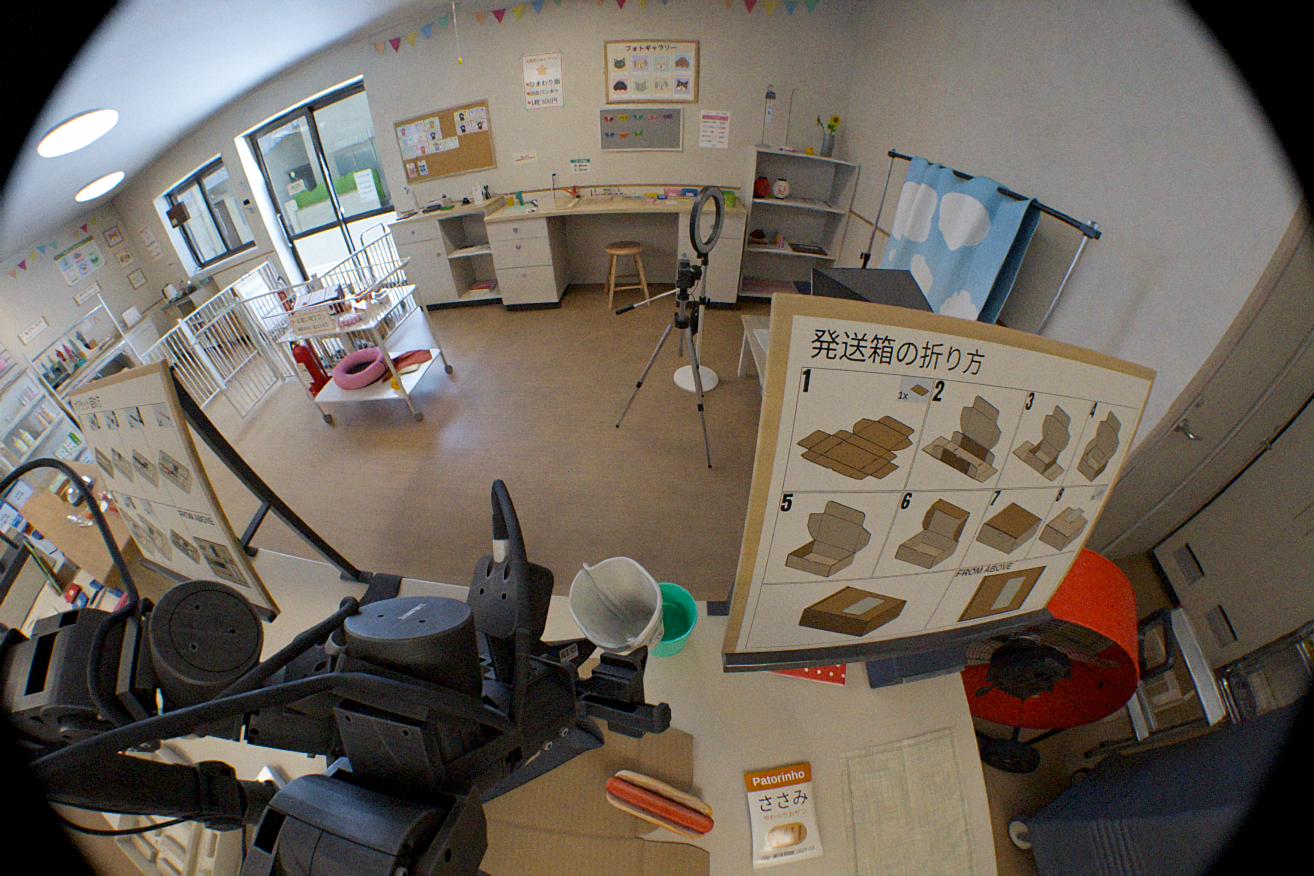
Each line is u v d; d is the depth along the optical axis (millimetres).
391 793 109
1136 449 601
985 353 179
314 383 2136
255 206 2255
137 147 1028
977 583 260
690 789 358
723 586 1359
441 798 109
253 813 215
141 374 191
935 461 210
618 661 225
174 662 85
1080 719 567
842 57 1712
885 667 400
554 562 1424
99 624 69
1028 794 689
